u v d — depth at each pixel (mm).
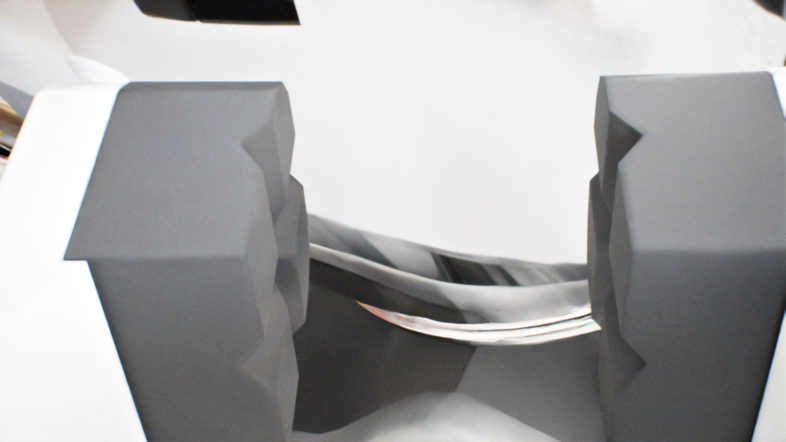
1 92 90
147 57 82
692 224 60
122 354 65
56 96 70
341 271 115
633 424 68
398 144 91
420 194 98
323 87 85
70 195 63
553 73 87
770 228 59
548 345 161
